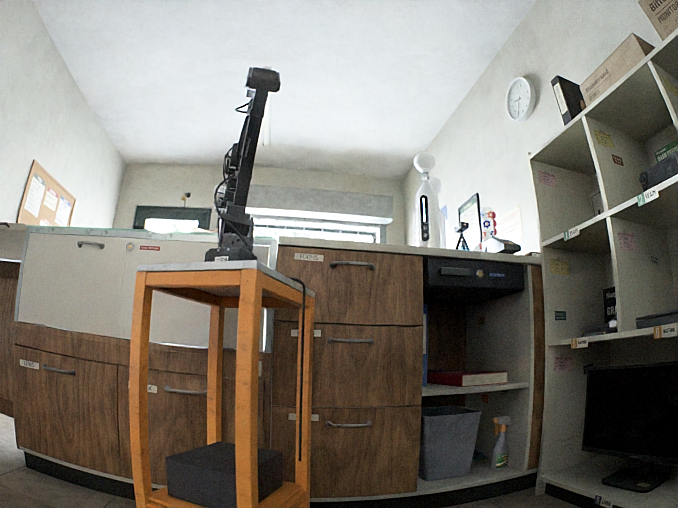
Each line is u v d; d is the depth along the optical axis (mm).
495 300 1598
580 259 1377
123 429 996
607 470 1006
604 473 986
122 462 967
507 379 1429
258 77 901
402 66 2632
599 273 1384
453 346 1818
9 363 1175
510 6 1866
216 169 4260
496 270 1341
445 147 3347
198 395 1070
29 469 910
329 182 4446
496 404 1480
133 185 4049
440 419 1254
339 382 1151
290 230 4404
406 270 1267
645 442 802
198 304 1148
